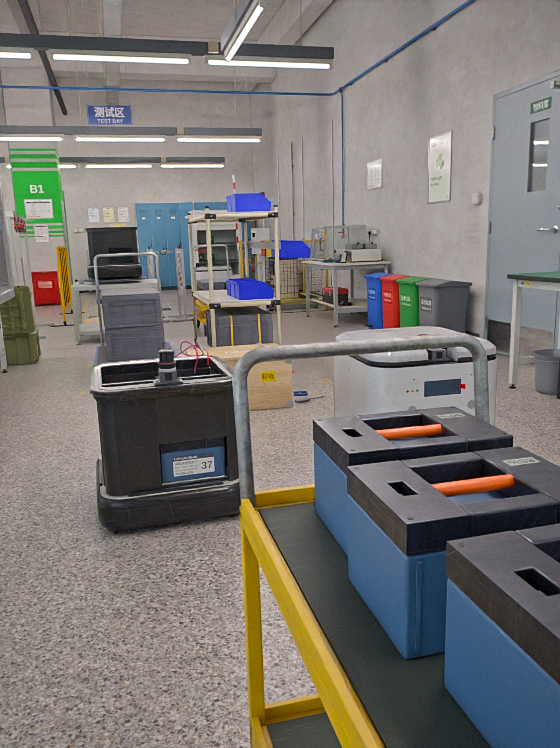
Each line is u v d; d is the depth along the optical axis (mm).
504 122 5039
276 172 11988
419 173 6484
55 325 8096
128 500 2225
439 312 5509
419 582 620
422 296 5701
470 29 5391
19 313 5384
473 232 5602
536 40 4592
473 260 5639
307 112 9873
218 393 2264
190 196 13691
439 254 6221
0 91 12410
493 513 626
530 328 4931
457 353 2434
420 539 611
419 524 607
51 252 10996
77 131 8502
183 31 10648
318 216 9767
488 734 527
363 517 718
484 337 5569
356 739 526
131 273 6592
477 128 5410
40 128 8385
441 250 6177
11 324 5392
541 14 4518
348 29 7996
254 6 3931
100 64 10709
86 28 10353
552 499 649
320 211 9654
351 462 808
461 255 5827
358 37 7711
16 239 10955
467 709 557
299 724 1093
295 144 10638
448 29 5727
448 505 642
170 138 13352
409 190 6731
